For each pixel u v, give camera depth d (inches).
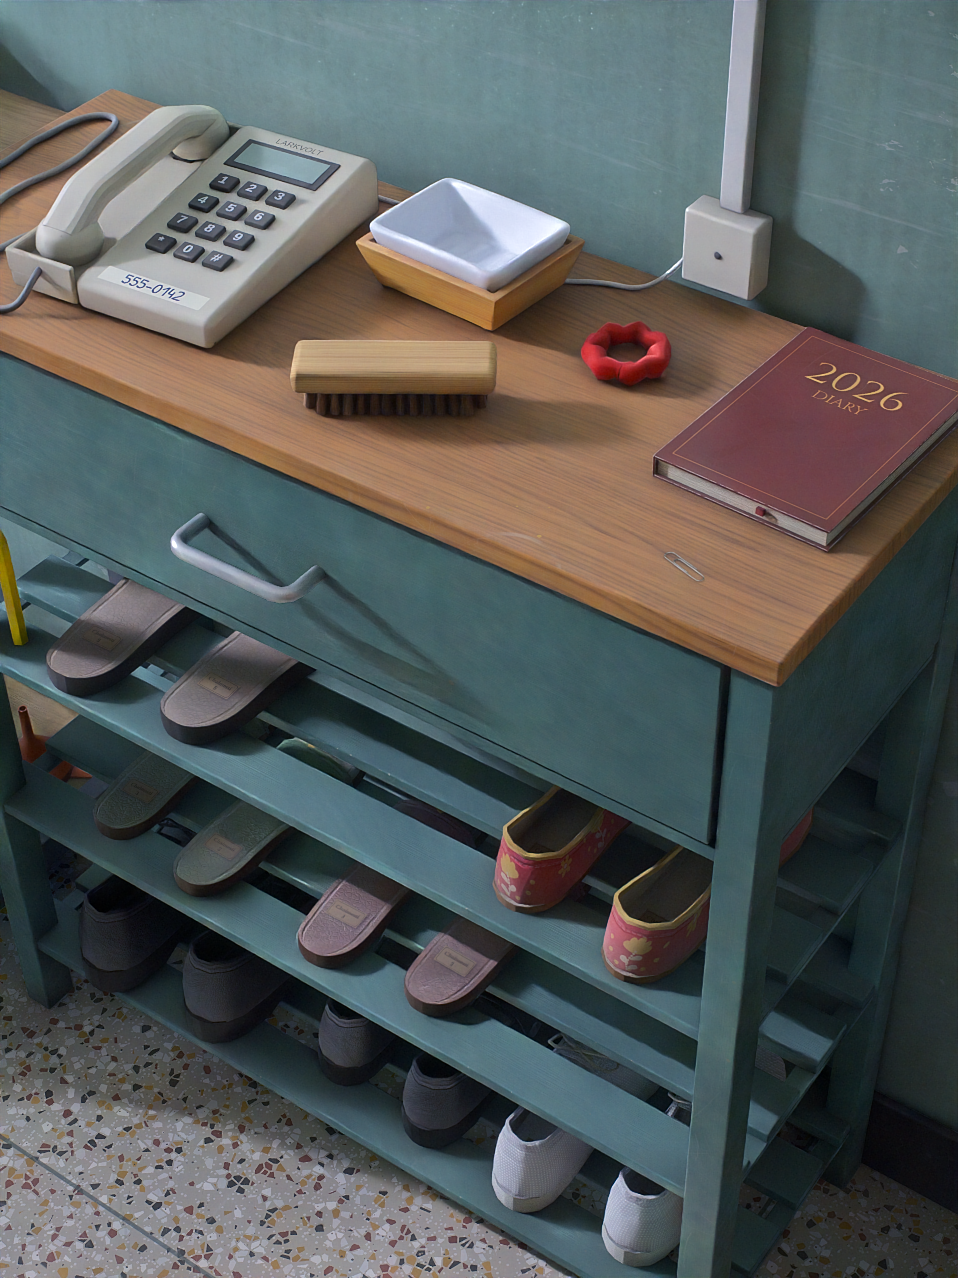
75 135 63.44
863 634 50.39
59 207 55.83
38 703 88.04
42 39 67.12
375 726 64.72
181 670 66.87
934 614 55.01
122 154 56.80
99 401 55.21
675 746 49.19
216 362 54.01
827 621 46.38
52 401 56.52
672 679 47.91
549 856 57.91
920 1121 71.25
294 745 73.15
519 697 51.68
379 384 51.19
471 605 50.75
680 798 50.18
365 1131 71.30
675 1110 68.06
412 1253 72.17
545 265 54.54
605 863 60.25
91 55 66.15
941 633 56.18
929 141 50.01
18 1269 71.96
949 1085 69.83
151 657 67.47
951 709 60.08
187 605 58.57
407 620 52.62
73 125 63.92
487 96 57.41
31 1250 72.51
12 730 71.76
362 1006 65.93
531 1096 63.22
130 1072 78.16
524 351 54.15
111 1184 74.48
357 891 68.74
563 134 56.57
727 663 45.92
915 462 50.13
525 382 53.09
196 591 57.60
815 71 50.79
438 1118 69.73
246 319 55.08
